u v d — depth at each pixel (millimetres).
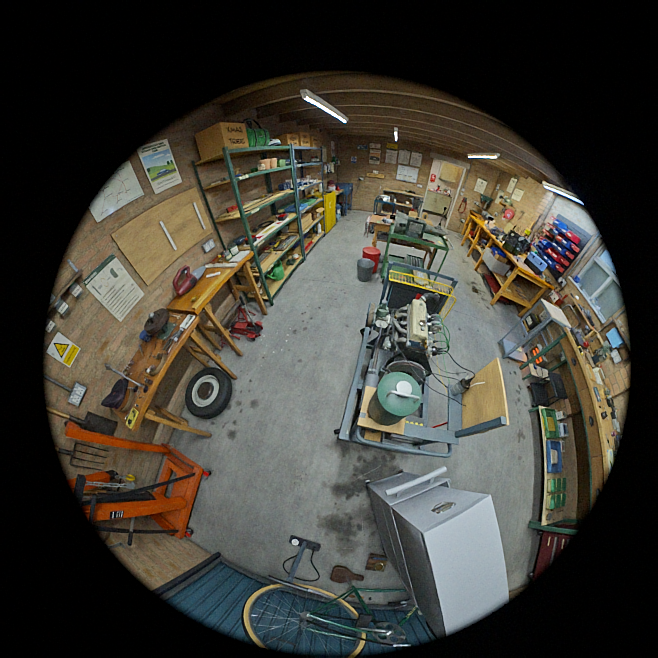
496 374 597
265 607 535
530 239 1869
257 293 1880
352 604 709
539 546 688
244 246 1586
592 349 888
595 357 787
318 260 2875
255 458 1382
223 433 1474
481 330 2128
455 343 1999
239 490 1230
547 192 1087
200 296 1192
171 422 988
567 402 1188
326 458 1404
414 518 453
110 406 648
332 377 1777
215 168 969
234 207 1359
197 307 1125
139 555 418
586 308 1001
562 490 796
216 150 704
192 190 899
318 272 2675
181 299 1196
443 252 3291
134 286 815
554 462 988
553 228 1238
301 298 2356
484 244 2986
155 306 1057
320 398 1670
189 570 554
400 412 570
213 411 1457
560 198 929
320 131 2033
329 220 3335
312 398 1669
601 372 772
